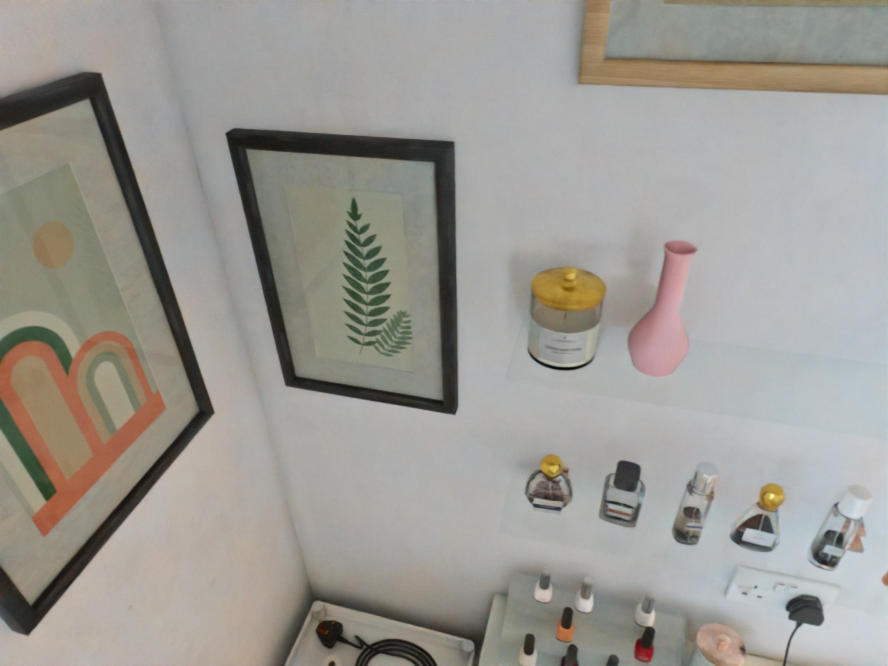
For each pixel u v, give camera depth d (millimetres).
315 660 1217
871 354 690
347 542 1217
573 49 592
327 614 1295
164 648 866
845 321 676
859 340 685
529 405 874
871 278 642
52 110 553
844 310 669
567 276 649
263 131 727
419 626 1336
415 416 952
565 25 582
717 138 603
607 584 1067
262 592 1138
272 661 1222
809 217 623
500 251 742
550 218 700
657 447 855
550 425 886
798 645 1023
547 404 864
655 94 595
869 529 838
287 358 923
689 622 1067
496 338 820
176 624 887
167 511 830
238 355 948
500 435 925
